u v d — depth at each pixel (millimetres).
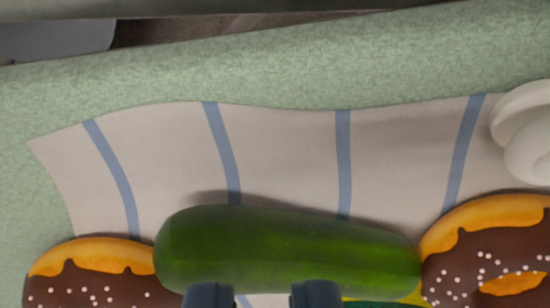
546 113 218
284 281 254
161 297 285
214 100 226
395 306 322
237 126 237
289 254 251
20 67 234
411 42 208
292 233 256
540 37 204
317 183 268
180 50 223
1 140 243
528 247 248
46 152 248
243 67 215
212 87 220
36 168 258
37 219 289
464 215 264
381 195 276
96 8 244
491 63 213
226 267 237
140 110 229
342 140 244
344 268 261
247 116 232
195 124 235
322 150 249
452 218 269
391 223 296
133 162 254
